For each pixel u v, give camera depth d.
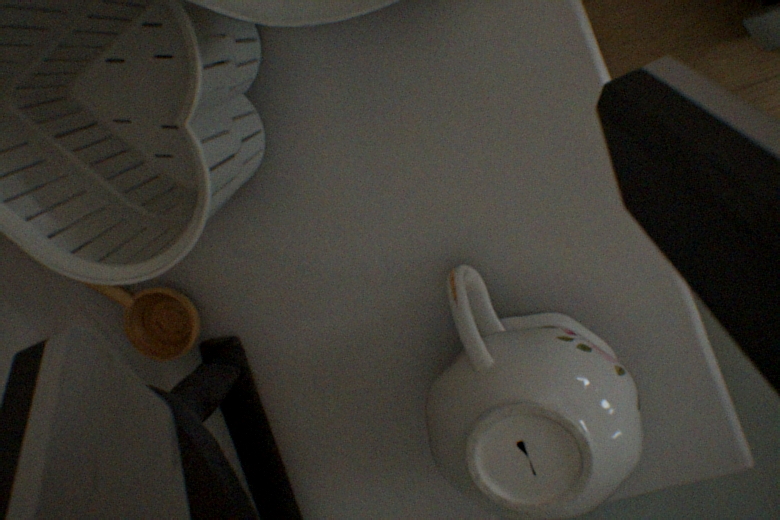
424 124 0.340
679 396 0.358
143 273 0.277
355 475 0.396
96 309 0.391
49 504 0.069
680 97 0.078
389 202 0.352
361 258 0.362
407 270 0.360
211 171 0.274
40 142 0.321
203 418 0.334
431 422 0.309
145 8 0.337
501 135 0.337
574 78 0.326
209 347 0.374
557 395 0.286
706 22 1.081
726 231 0.067
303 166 0.354
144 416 0.095
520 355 0.296
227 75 0.291
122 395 0.092
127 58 0.348
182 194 0.353
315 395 0.386
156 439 0.094
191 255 0.374
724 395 0.356
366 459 0.392
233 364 0.374
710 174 0.068
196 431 0.295
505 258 0.352
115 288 0.371
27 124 0.324
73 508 0.072
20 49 0.298
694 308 0.347
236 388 0.378
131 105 0.355
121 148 0.353
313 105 0.345
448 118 0.338
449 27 0.327
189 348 0.368
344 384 0.382
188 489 0.297
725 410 0.357
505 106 0.333
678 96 0.078
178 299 0.365
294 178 0.356
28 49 0.303
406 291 0.363
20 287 0.393
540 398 0.285
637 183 0.086
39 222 0.287
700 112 0.074
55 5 0.286
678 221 0.079
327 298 0.370
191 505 0.298
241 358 0.379
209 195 0.261
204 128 0.277
